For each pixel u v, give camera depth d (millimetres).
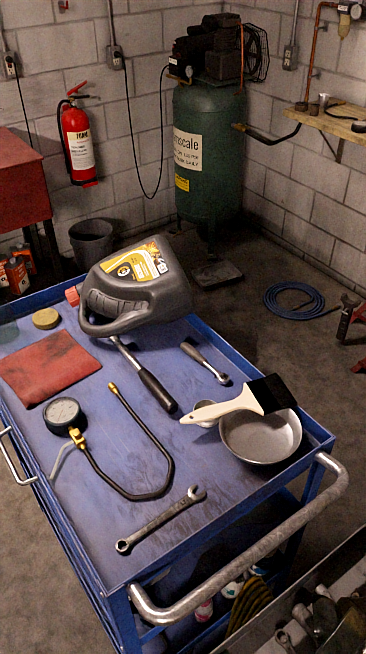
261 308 2653
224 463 854
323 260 2849
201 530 724
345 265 2721
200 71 2534
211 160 2638
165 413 939
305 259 2976
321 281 2832
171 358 1051
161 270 1032
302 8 2279
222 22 2228
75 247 2778
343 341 2446
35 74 2333
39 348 1070
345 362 2335
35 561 1646
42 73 2349
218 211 2856
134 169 2959
